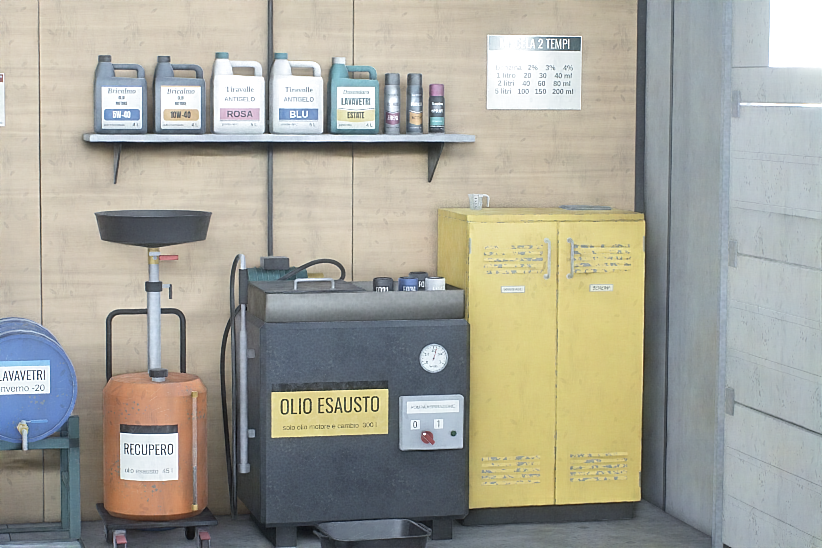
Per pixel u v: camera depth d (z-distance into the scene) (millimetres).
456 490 7790
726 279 7552
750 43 7301
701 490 7996
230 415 8228
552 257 7993
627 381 8114
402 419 7669
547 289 8000
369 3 8212
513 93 8382
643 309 8103
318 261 8064
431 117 8160
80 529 7583
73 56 7951
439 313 7727
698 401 8012
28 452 8047
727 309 7545
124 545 7346
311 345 7605
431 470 7759
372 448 7696
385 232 8313
